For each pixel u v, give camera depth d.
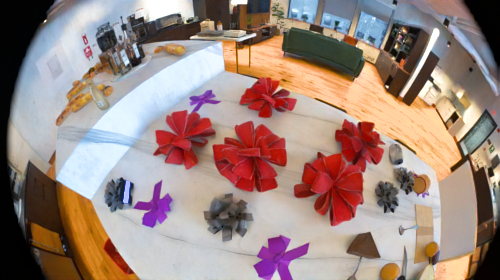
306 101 0.749
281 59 3.149
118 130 0.434
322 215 0.403
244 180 0.450
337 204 0.368
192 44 0.739
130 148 0.519
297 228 0.391
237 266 0.319
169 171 0.475
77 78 1.261
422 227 0.327
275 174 0.438
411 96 2.468
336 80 2.743
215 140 0.567
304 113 0.688
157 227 0.355
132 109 0.466
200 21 3.186
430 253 0.209
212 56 0.751
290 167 0.513
